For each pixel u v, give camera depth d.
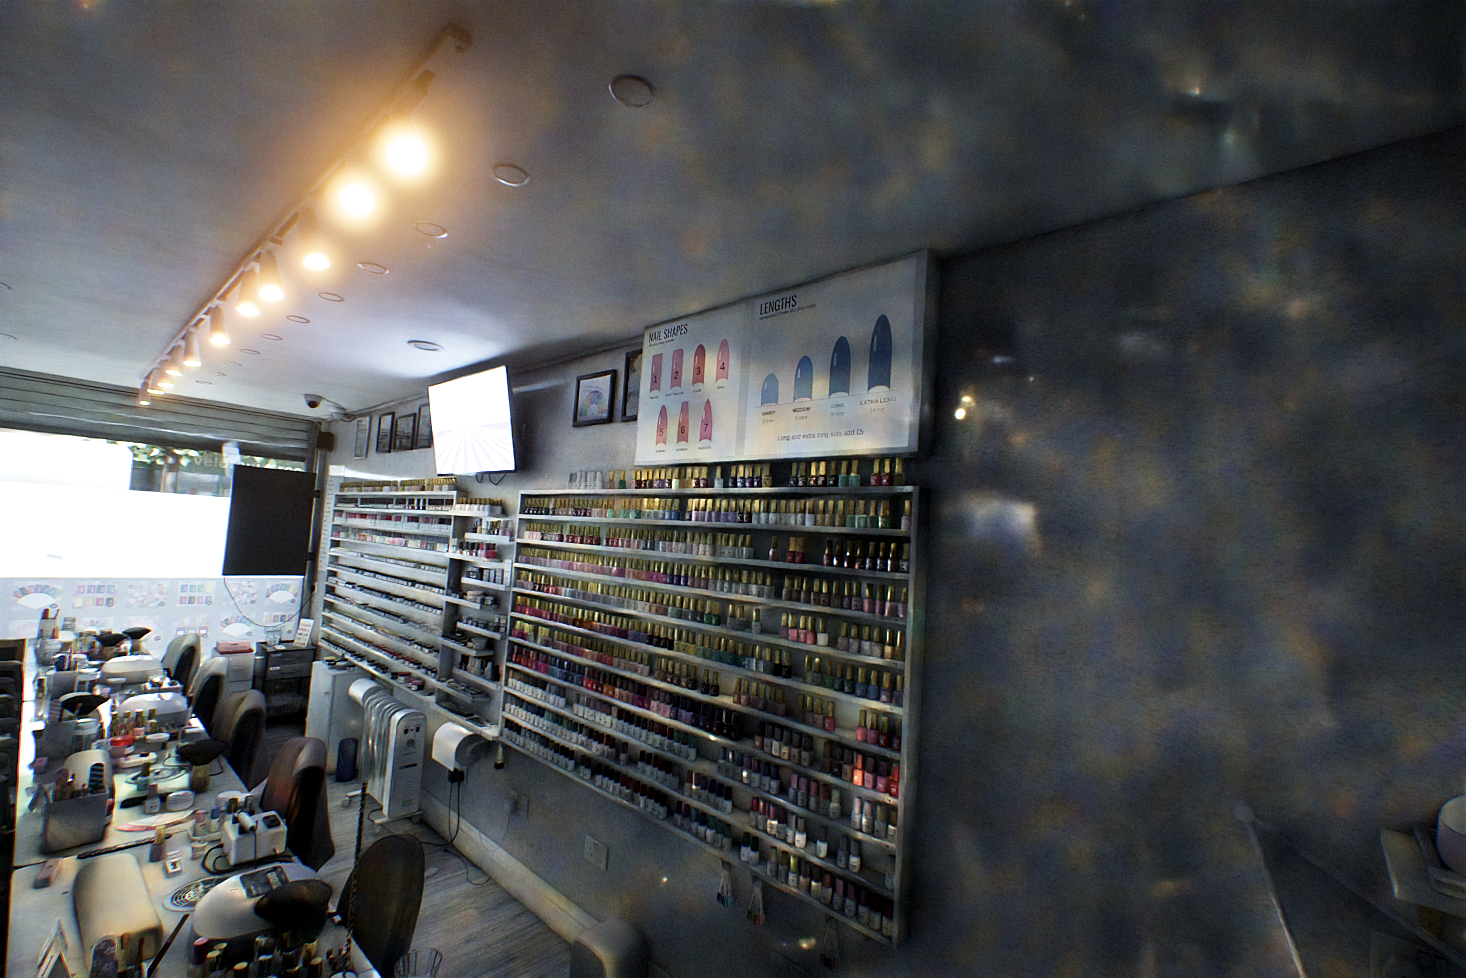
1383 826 1.110
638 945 2.236
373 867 1.765
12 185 1.692
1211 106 1.119
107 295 2.551
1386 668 1.125
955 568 1.665
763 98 1.173
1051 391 1.545
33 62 1.205
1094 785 1.408
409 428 4.236
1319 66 1.016
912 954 1.647
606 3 0.985
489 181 1.518
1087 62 1.039
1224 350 1.323
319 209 1.713
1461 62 0.990
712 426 2.193
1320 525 1.200
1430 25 0.928
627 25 1.025
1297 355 1.245
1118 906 1.358
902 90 1.129
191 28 1.093
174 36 1.114
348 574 4.792
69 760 2.014
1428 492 1.111
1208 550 1.311
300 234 1.617
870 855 1.747
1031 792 1.493
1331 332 1.215
